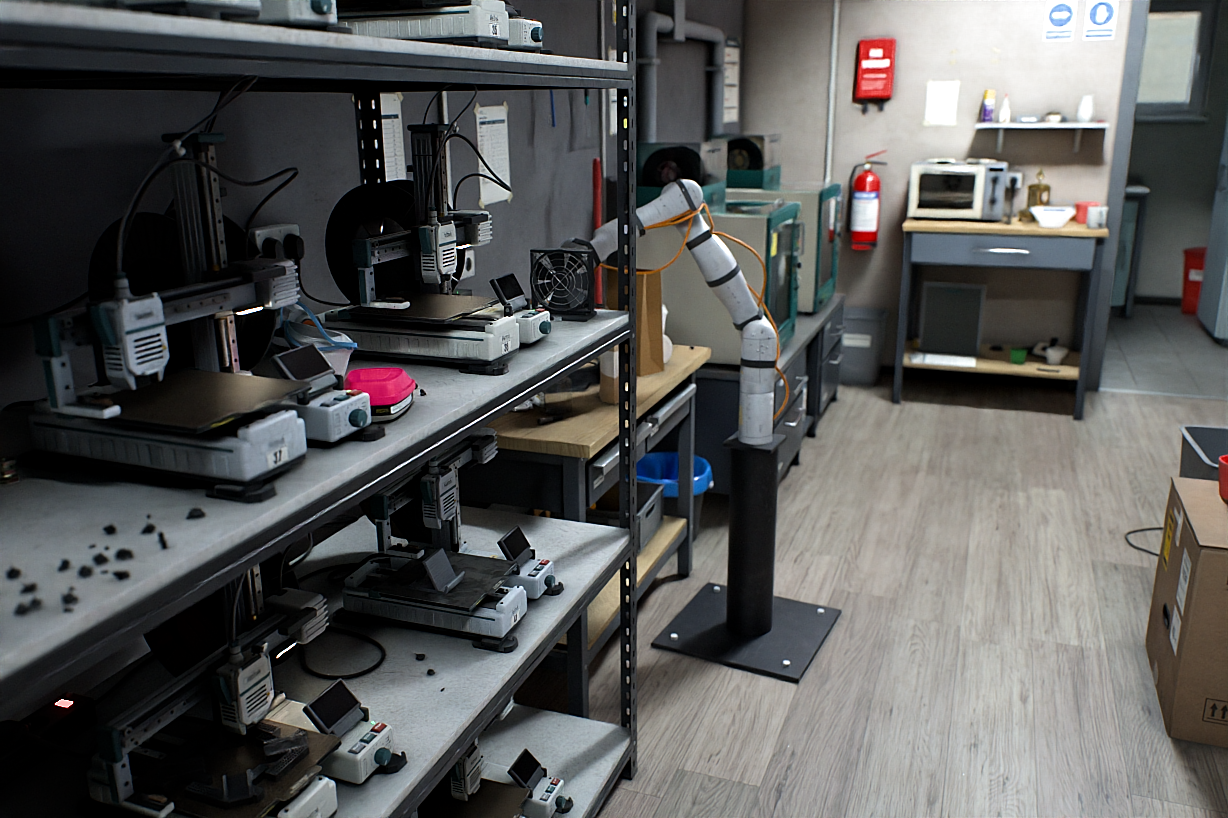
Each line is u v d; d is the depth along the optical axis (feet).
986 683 8.796
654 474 11.987
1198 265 23.396
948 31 16.941
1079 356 17.056
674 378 9.166
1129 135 16.390
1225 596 7.602
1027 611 10.032
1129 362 19.547
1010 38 16.645
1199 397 17.190
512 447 7.568
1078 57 16.373
